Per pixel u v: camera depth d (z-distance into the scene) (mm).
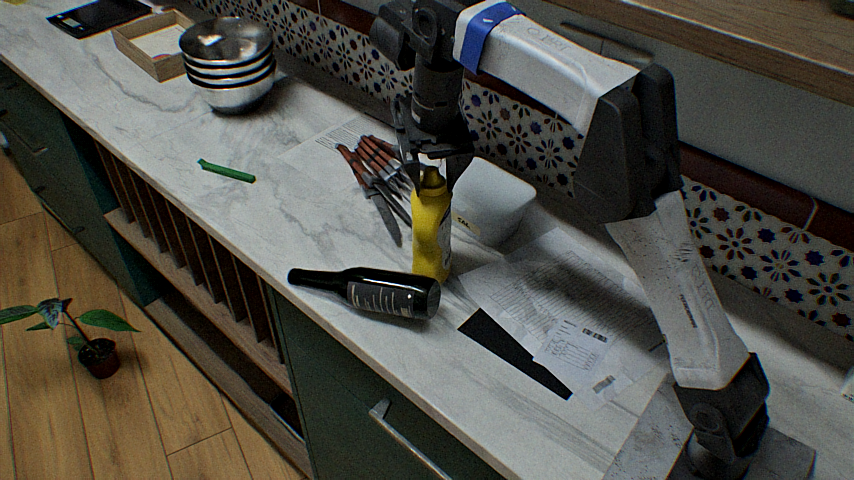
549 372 858
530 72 628
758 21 581
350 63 1395
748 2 613
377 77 1353
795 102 797
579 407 820
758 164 871
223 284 1386
